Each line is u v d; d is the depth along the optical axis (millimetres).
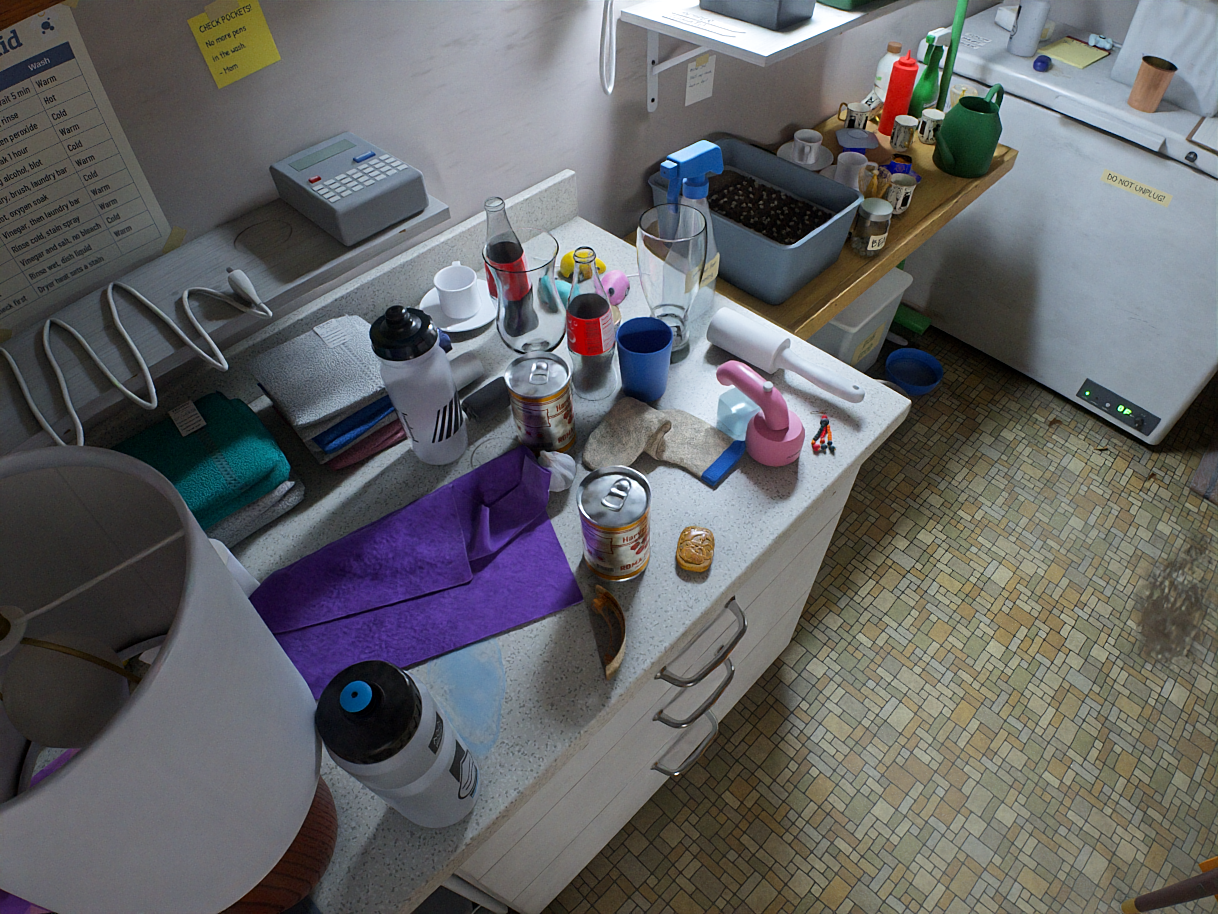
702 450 838
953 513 1815
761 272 1147
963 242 1980
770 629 1219
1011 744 1439
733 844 1335
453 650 691
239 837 346
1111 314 1782
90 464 344
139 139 658
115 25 582
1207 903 1205
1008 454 1936
